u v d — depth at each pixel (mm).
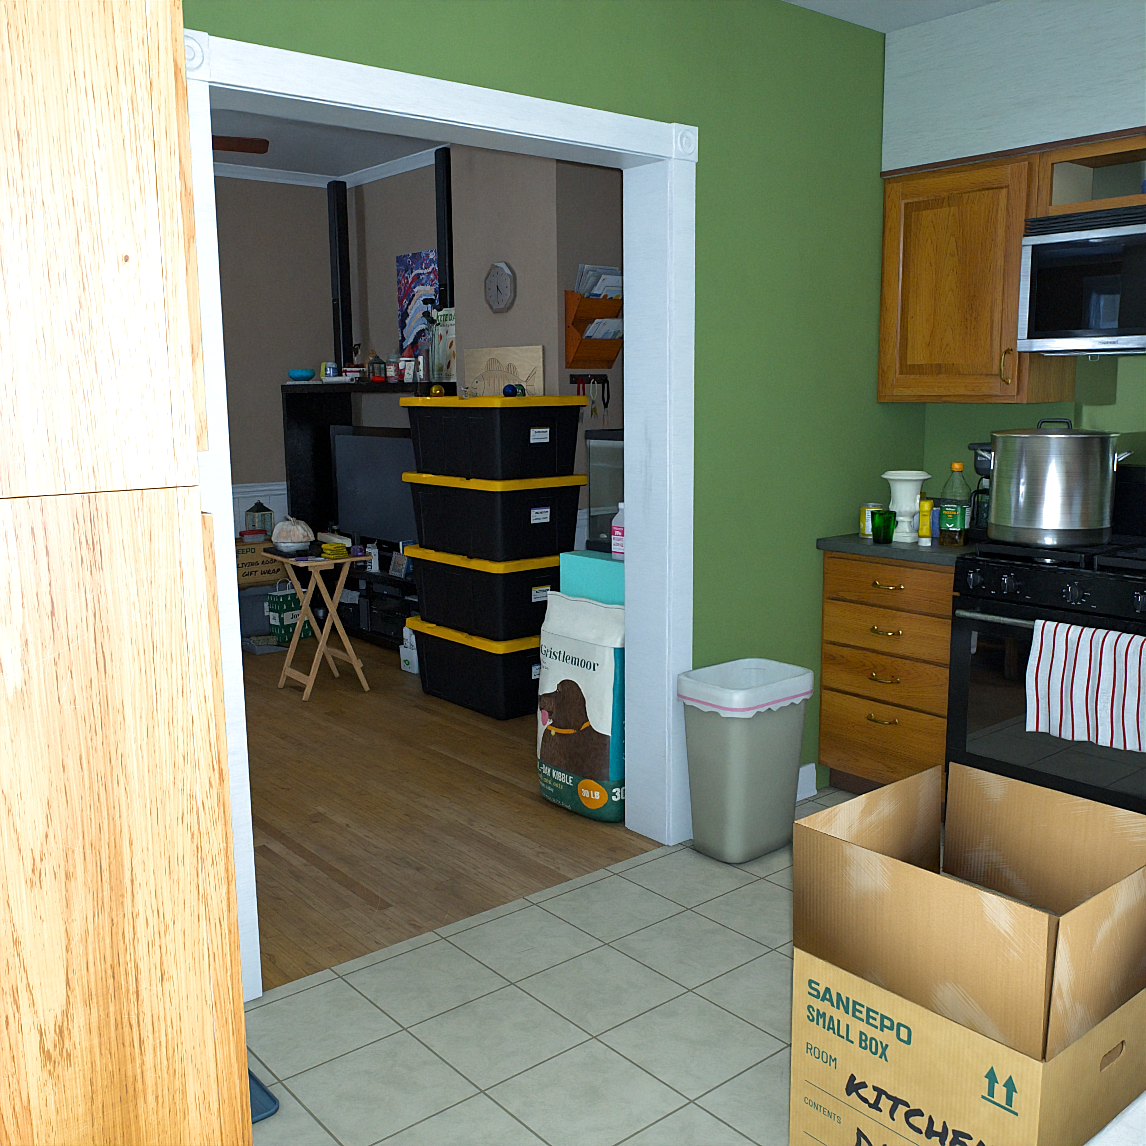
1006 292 3568
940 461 4190
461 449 4916
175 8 884
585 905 3176
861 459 3999
